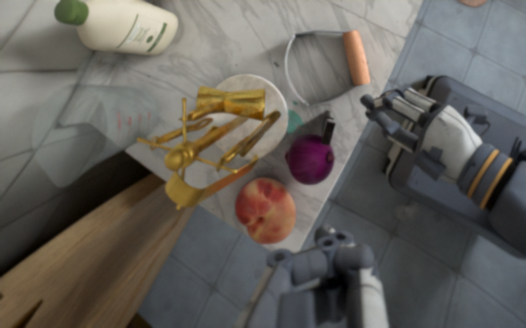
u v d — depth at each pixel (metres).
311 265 0.158
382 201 1.148
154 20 0.431
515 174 0.234
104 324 0.777
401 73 1.271
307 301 0.101
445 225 1.103
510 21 1.280
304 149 0.389
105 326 0.800
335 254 0.164
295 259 0.159
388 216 1.130
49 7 0.349
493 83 1.223
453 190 0.912
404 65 1.278
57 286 0.377
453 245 1.084
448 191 0.912
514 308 1.031
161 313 1.108
